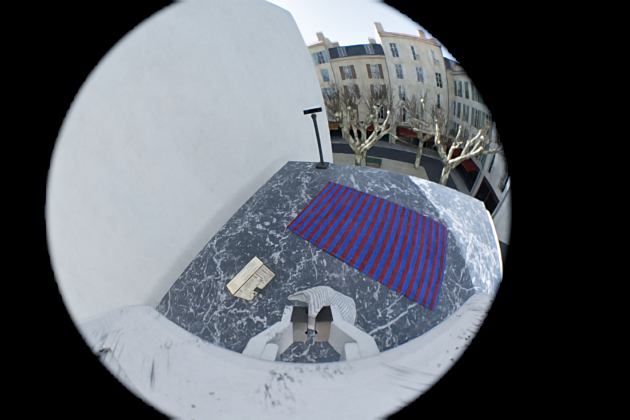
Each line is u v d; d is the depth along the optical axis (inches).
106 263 9.25
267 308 11.09
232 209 31.52
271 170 38.84
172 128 15.99
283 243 16.22
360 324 7.36
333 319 2.03
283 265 14.11
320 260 13.15
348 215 15.67
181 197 21.20
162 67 8.31
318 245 14.31
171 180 18.89
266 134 33.47
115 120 6.88
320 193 20.25
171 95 12.98
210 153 23.53
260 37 17.51
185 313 12.00
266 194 25.02
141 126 11.38
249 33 14.73
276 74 28.21
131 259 14.00
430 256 7.68
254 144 31.46
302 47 30.52
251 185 34.40
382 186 17.05
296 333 2.12
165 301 13.77
